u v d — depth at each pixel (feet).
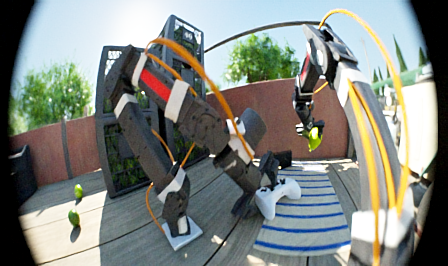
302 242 0.432
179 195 0.612
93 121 1.353
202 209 1.050
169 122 1.827
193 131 0.611
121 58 0.432
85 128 1.091
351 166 0.813
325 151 1.503
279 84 1.983
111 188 0.835
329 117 1.402
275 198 0.885
